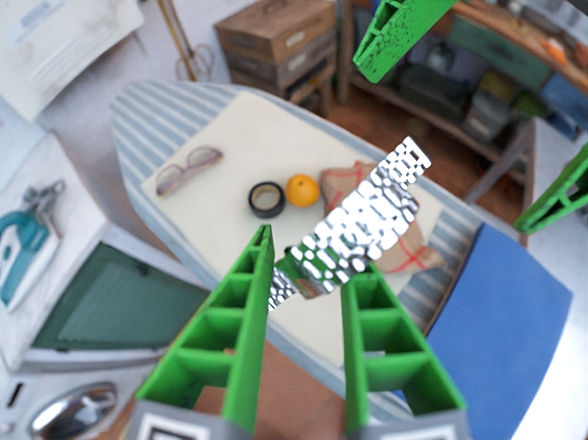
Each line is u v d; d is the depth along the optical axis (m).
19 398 0.375
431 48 1.313
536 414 0.304
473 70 1.224
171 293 0.889
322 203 0.407
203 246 0.396
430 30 0.858
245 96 0.521
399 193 0.076
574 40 0.571
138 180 0.464
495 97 1.035
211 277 0.377
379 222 0.072
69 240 0.451
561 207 0.050
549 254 0.438
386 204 0.073
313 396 1.016
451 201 0.389
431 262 0.332
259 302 0.080
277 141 0.463
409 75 1.296
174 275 0.857
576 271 0.408
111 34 0.536
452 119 1.239
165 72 0.918
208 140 0.480
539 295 0.270
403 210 0.074
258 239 0.099
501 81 1.021
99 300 0.586
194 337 0.066
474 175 1.368
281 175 0.433
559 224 0.461
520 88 1.067
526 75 0.682
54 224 0.473
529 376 0.228
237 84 1.207
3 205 0.535
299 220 0.399
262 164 0.446
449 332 0.275
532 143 0.587
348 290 0.074
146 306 0.797
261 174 0.438
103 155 0.901
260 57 0.936
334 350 0.321
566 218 0.463
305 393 1.024
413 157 0.123
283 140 0.462
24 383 0.387
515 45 0.629
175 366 0.059
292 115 0.485
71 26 0.423
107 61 0.688
